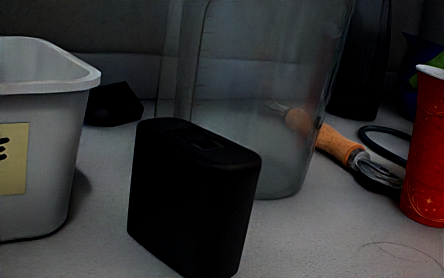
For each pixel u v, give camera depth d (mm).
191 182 205
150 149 222
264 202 318
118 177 317
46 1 424
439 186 303
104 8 462
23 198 208
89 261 218
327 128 437
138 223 237
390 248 278
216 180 197
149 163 224
